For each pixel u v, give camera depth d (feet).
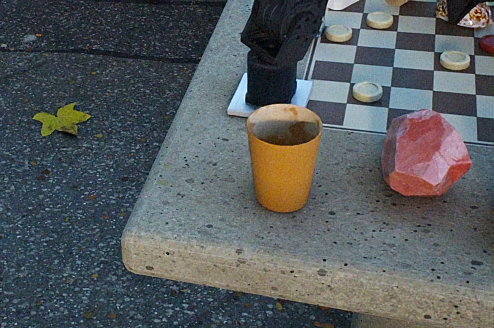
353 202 3.118
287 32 3.426
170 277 3.085
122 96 8.383
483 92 3.649
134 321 5.985
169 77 8.622
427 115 3.109
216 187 3.233
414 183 3.002
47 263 6.513
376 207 3.089
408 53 3.947
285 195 3.031
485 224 2.988
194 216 3.104
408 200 3.111
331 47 4.035
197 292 6.174
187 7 9.864
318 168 3.292
